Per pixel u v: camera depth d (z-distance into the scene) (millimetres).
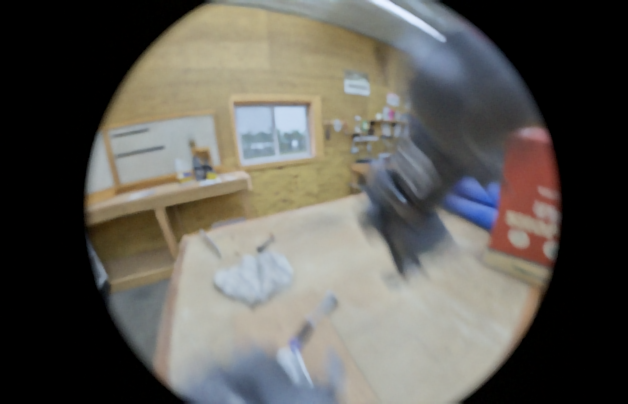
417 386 242
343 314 410
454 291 432
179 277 538
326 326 377
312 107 2830
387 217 166
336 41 2666
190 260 633
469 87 56
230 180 1925
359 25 2578
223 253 679
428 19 2203
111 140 1561
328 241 735
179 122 1933
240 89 2237
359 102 3244
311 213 1030
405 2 1881
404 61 90
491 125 60
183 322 377
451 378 241
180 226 2245
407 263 153
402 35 2815
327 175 3341
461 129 67
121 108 1565
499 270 472
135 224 1989
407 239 147
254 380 92
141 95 1648
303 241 745
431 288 456
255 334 359
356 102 3212
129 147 1700
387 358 300
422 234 148
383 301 436
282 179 2930
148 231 2101
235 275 537
